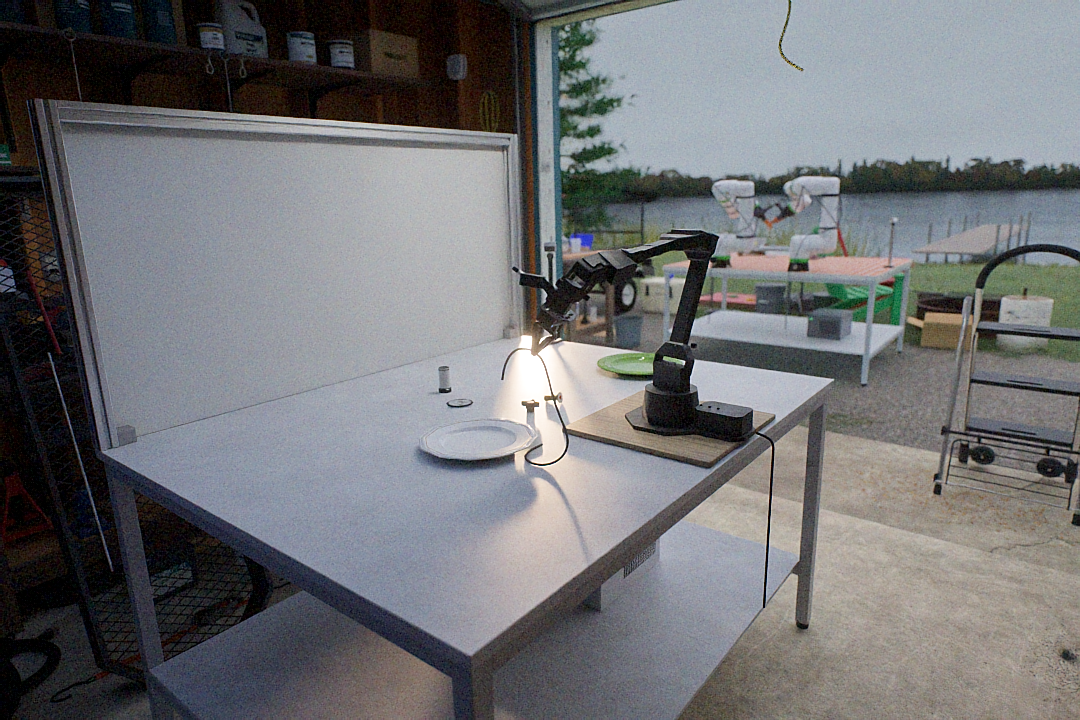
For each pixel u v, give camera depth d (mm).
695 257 1577
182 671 1690
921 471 3300
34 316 2162
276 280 1887
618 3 2816
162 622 2057
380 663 1700
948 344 5724
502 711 1531
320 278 1995
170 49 2297
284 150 1857
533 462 1416
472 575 1012
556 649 1734
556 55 3254
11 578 2202
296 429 1675
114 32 2189
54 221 1453
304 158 1906
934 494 3053
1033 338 5462
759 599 1921
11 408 2140
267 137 1814
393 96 3757
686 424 1563
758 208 5357
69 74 2600
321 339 2025
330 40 2843
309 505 1258
